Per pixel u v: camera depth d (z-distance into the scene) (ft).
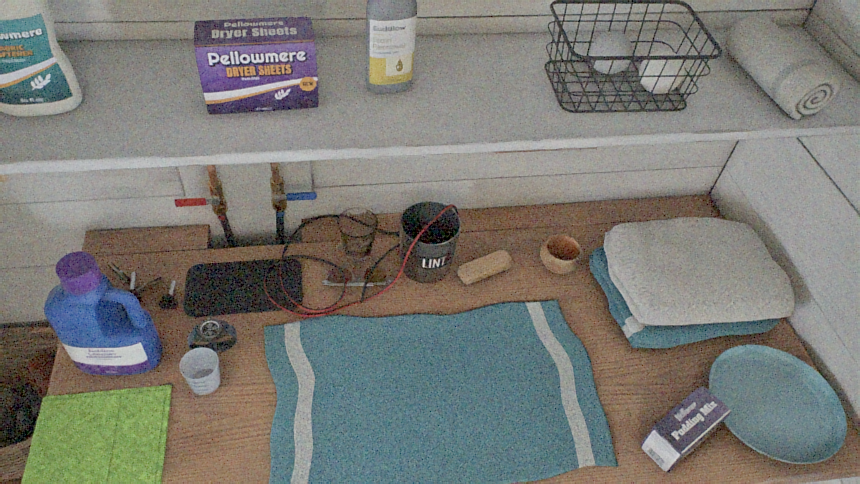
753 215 4.896
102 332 3.651
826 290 4.240
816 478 3.896
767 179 4.715
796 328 4.535
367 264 4.679
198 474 3.624
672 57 3.273
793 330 4.565
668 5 4.043
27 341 5.310
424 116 3.415
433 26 3.910
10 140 3.089
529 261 4.797
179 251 4.646
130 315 3.702
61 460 3.615
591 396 4.075
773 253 4.710
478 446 3.815
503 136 3.350
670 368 4.274
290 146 3.192
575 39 3.737
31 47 2.962
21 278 4.993
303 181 4.585
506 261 4.625
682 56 3.278
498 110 3.490
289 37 3.135
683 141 3.508
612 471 3.790
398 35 3.270
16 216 4.540
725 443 3.953
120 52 3.605
